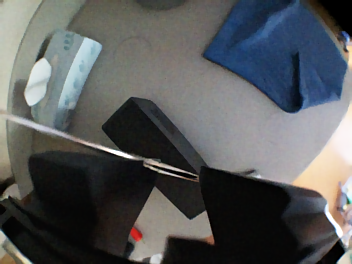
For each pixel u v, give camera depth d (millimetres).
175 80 181
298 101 128
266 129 172
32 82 138
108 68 193
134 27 151
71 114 244
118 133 133
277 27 83
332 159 676
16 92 172
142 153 137
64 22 140
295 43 82
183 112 199
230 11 102
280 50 104
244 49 126
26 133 291
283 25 74
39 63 131
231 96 169
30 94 157
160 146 131
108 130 134
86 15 143
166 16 133
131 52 173
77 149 287
